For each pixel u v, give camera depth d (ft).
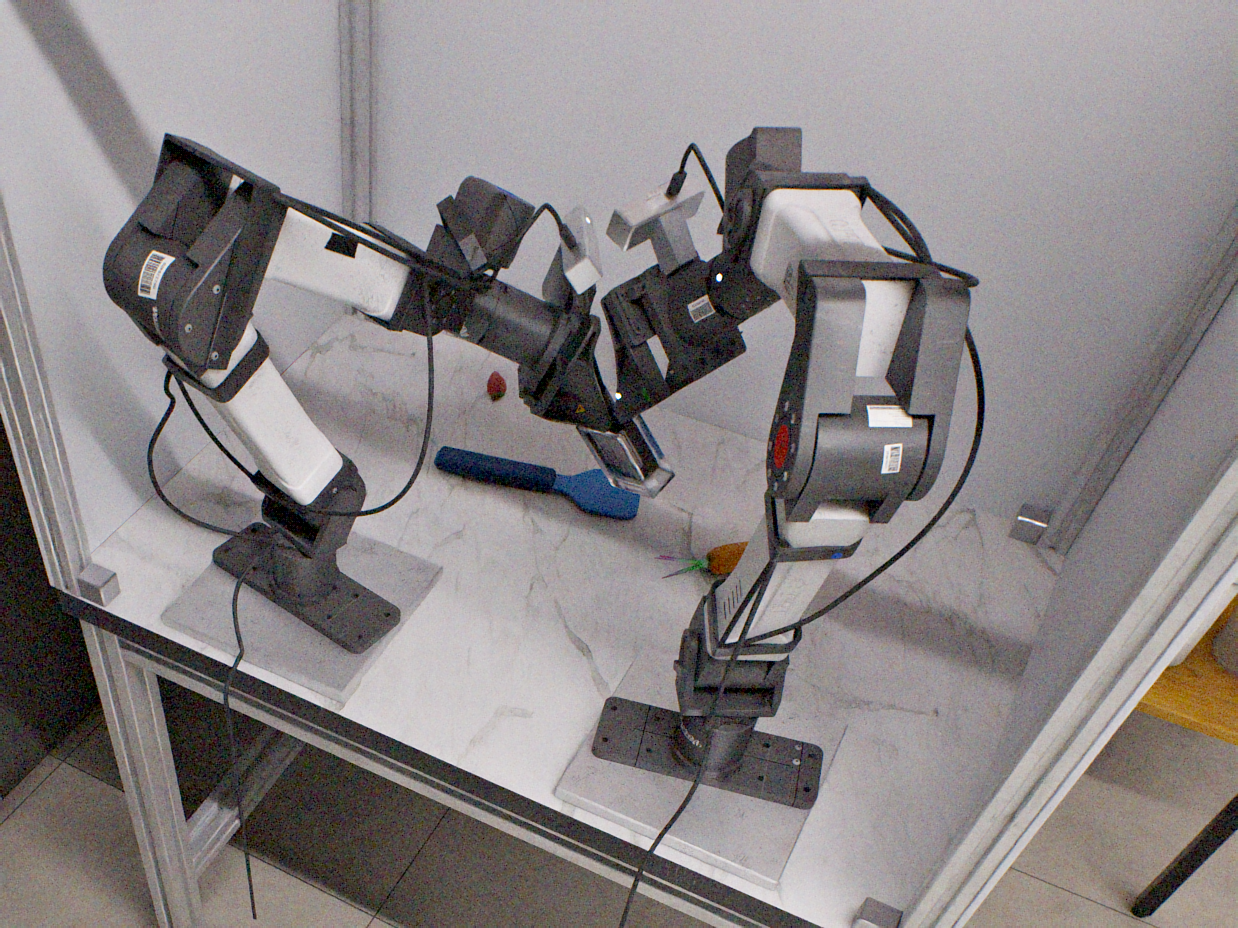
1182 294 3.648
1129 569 3.025
